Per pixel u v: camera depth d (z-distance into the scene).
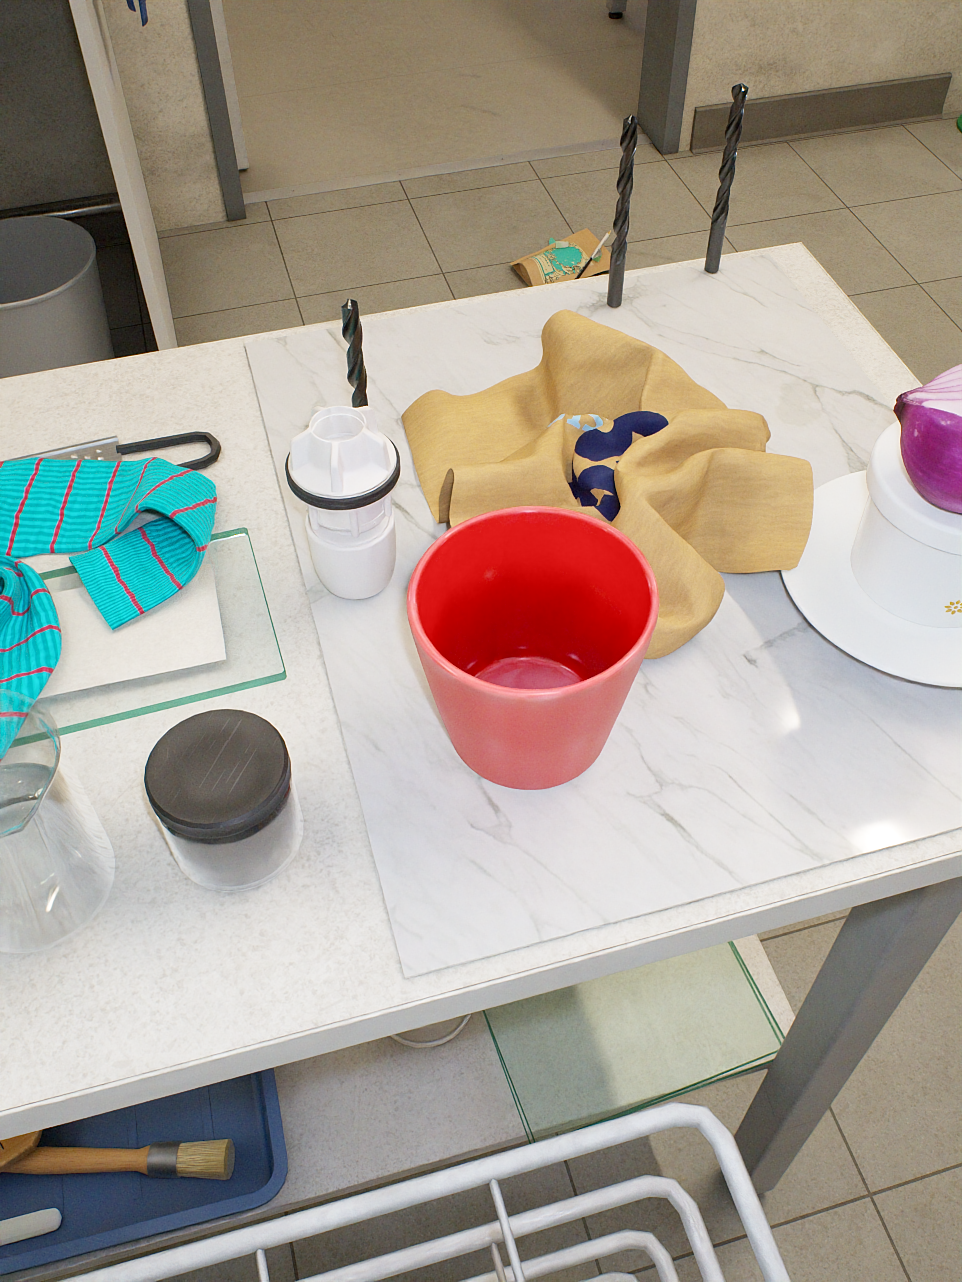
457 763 0.553
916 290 2.294
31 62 2.147
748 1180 0.365
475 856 0.521
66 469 0.679
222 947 0.497
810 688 0.580
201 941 0.499
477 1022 1.047
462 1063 1.023
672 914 0.505
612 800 0.539
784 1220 1.211
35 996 0.483
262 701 0.581
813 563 0.600
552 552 0.539
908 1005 1.360
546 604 0.560
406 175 2.594
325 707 0.578
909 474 0.509
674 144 2.633
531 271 2.290
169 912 0.507
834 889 0.512
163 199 2.413
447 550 0.517
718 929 0.508
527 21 3.122
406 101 2.828
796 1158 1.251
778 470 0.602
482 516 0.522
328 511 0.557
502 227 2.454
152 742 0.566
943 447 0.482
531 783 0.533
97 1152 0.952
